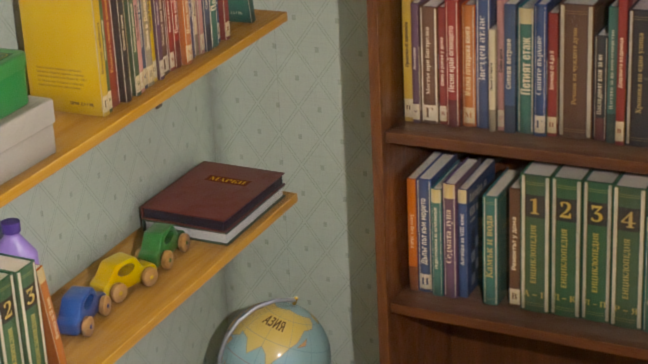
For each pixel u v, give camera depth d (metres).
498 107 2.333
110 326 2.386
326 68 2.757
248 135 2.905
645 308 2.312
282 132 2.860
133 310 2.430
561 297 2.387
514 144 2.284
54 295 2.509
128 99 2.306
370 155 2.773
